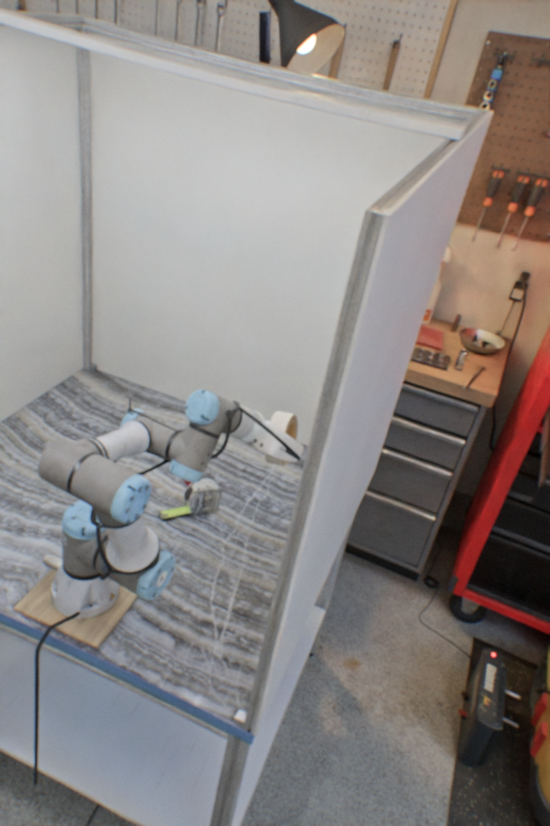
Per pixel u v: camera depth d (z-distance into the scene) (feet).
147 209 5.761
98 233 6.064
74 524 3.989
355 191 5.024
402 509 7.821
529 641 8.050
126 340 6.506
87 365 6.763
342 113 3.640
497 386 6.837
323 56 5.924
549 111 6.772
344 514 4.584
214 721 3.935
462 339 7.400
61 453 3.429
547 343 6.952
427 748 6.736
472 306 7.938
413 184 2.628
